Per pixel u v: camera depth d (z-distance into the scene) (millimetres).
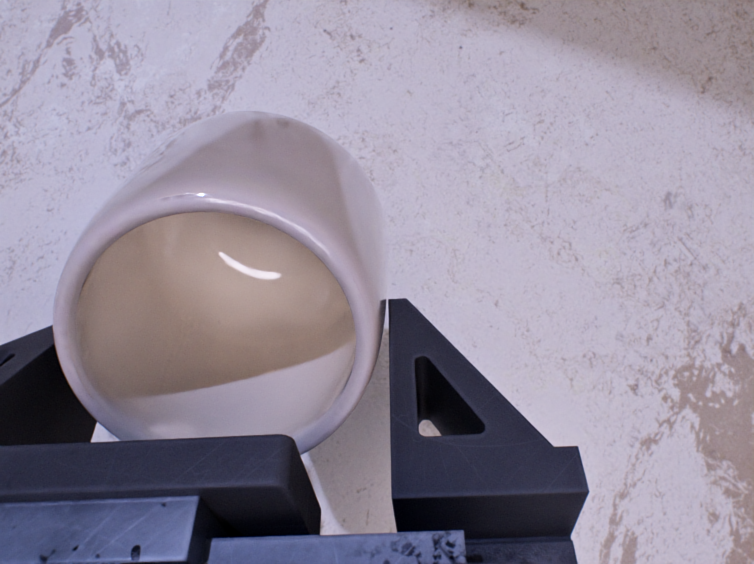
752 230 307
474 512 102
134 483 77
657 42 326
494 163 305
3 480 79
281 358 166
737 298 299
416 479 100
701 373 290
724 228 306
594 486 275
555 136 311
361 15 318
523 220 300
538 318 290
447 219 298
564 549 108
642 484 277
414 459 102
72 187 289
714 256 303
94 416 113
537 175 306
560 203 303
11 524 77
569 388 284
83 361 112
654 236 303
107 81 301
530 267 295
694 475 279
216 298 180
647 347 291
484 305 290
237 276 185
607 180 307
